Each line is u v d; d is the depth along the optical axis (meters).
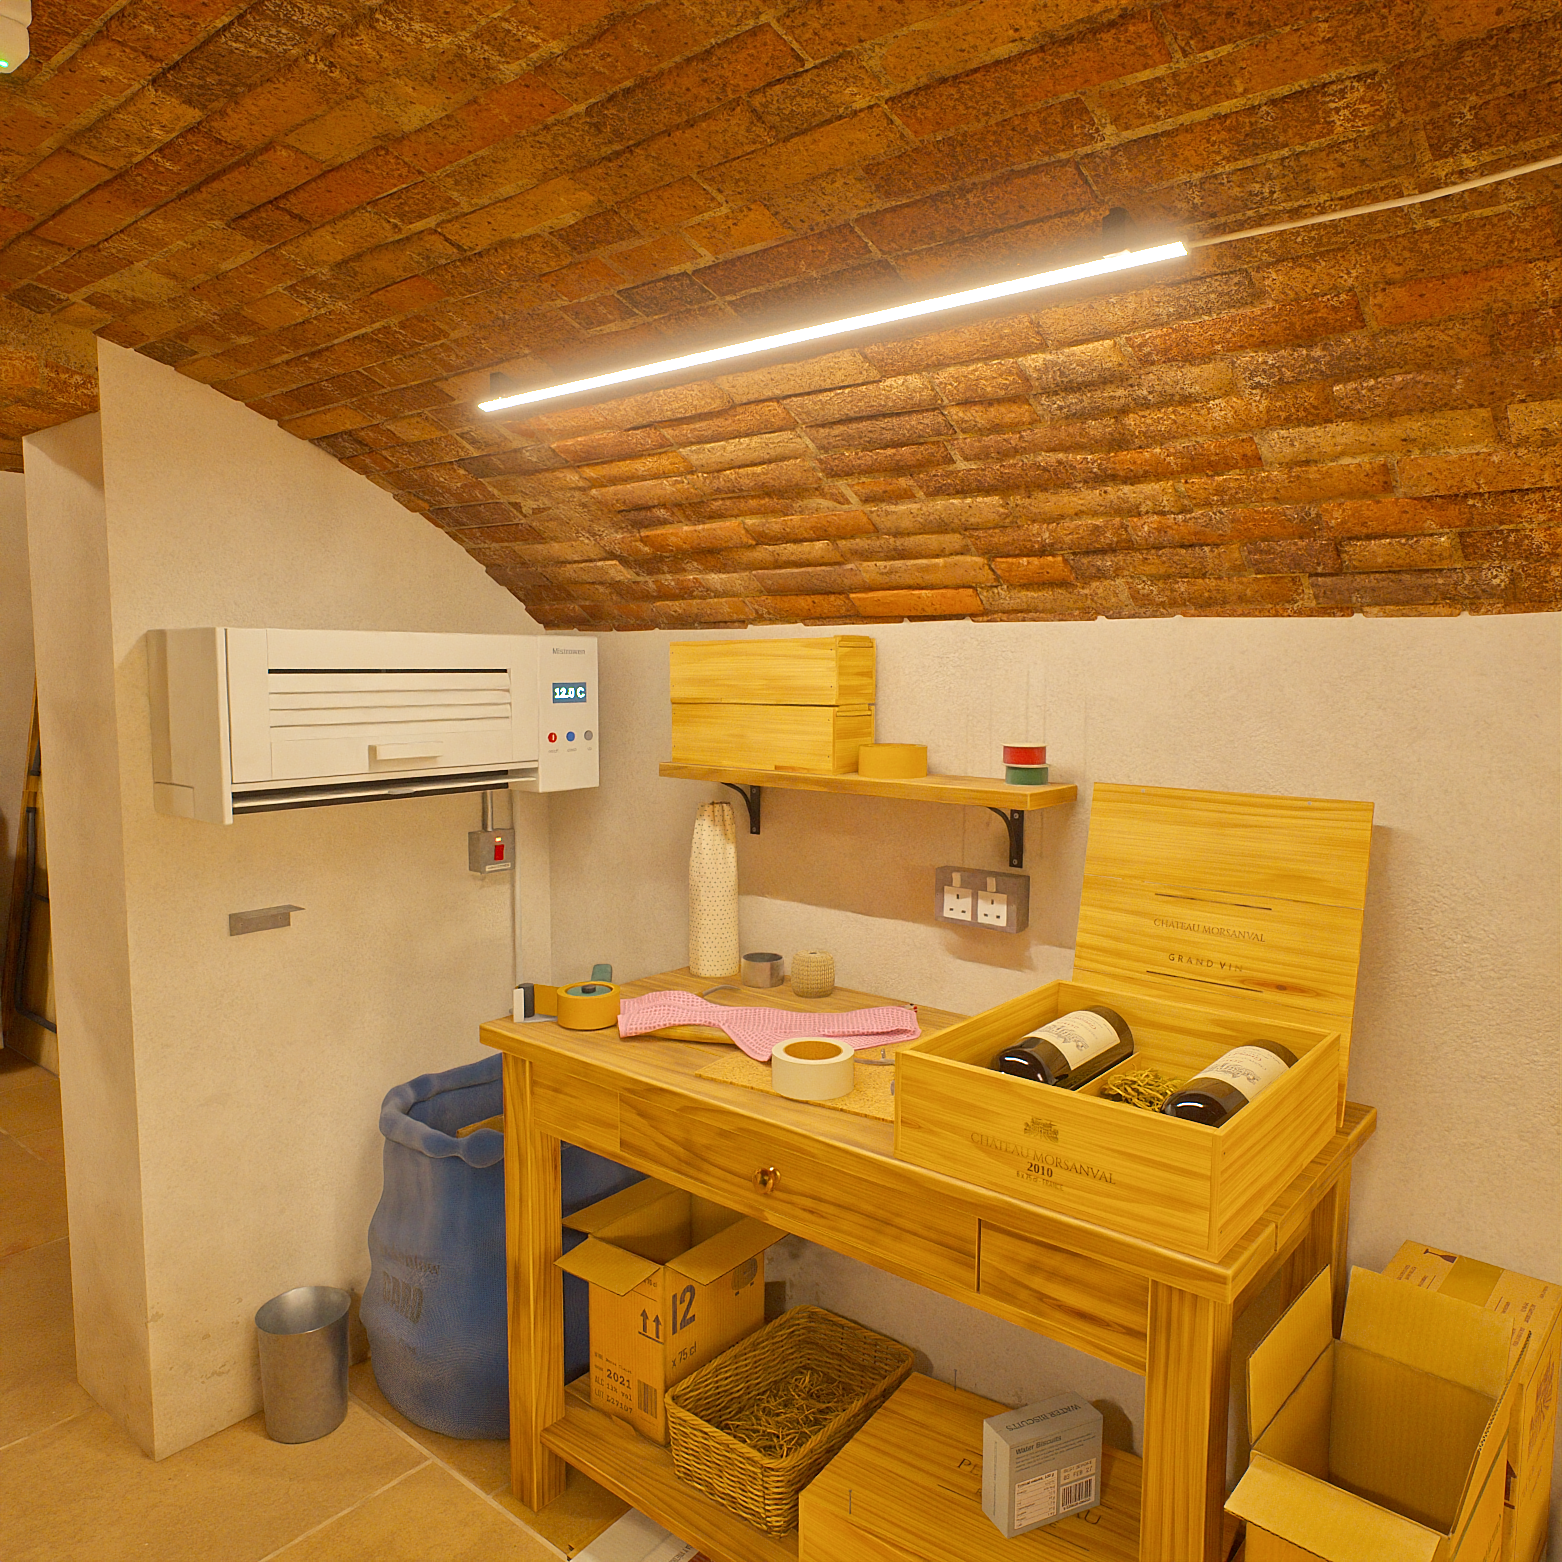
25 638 4.307
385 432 1.955
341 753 1.908
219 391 1.963
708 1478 1.717
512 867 2.439
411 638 1.993
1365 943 1.509
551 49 0.998
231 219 1.387
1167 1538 1.181
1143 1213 1.155
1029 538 1.621
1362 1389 1.279
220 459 1.973
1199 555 1.515
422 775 2.031
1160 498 1.452
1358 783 1.501
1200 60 0.890
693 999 1.899
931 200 1.111
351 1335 2.273
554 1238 1.877
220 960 2.029
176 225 1.411
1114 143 0.993
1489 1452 1.085
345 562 2.158
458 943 2.404
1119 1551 1.479
